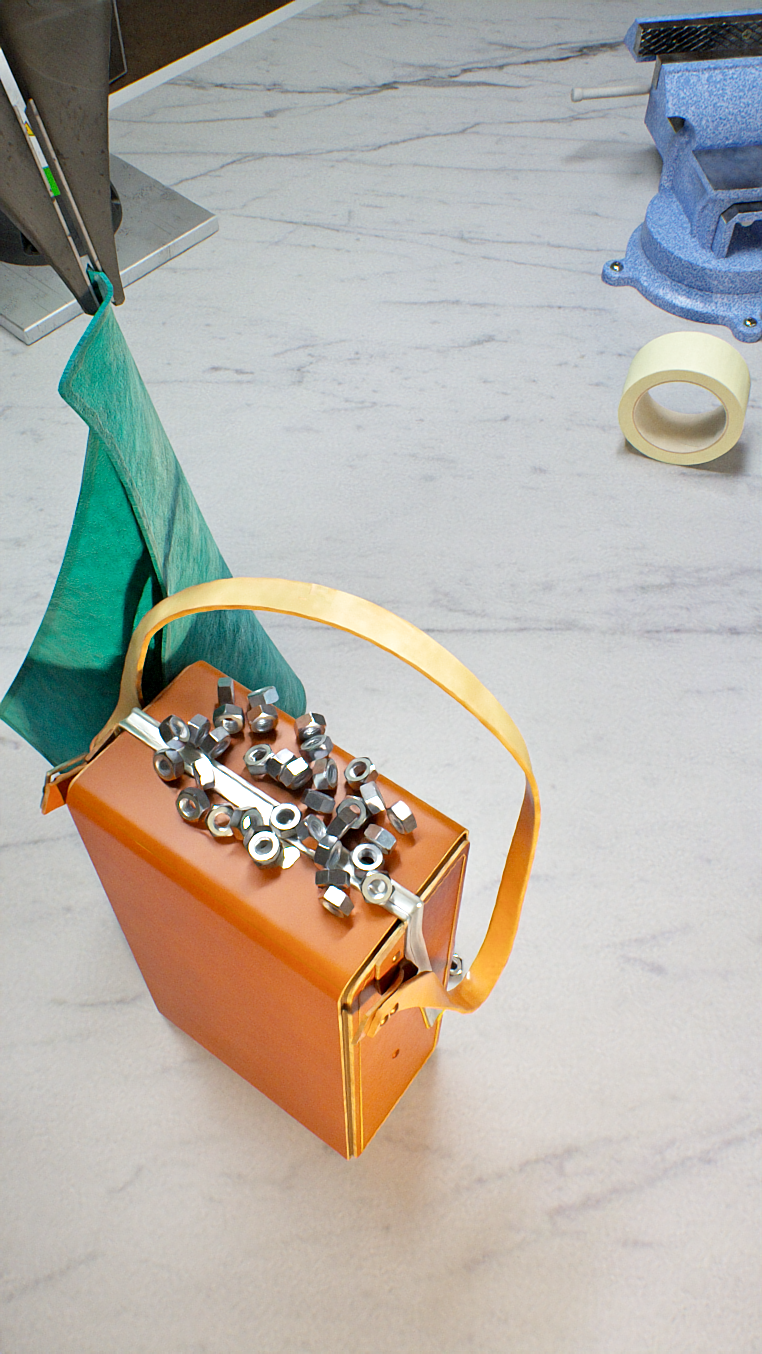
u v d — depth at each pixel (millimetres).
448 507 998
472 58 1422
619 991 756
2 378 1088
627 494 1008
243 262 1190
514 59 1421
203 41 2897
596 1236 673
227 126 1333
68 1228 674
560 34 1456
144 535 464
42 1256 665
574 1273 662
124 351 428
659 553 970
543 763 854
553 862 808
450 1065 728
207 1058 730
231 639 595
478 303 1155
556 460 1031
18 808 830
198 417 1059
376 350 1113
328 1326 646
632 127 1337
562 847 815
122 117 1342
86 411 407
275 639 917
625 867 807
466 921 783
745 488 1013
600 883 800
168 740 496
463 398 1076
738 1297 656
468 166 1290
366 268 1185
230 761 514
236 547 971
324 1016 489
